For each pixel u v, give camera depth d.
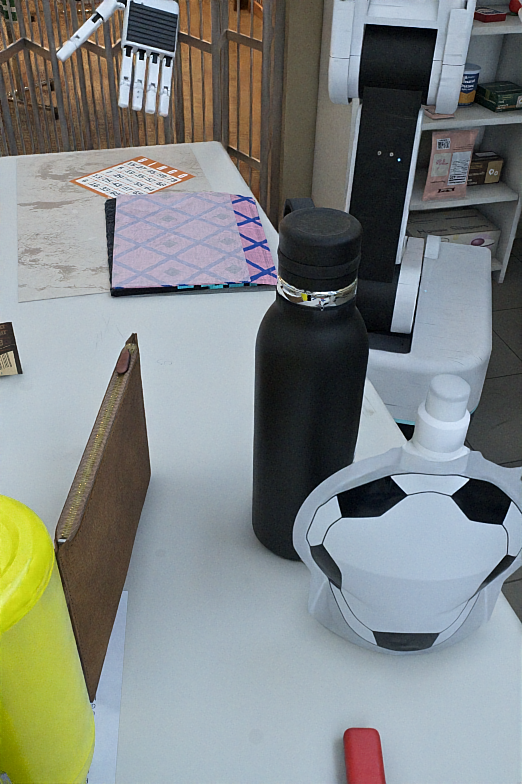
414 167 1.275
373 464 0.416
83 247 0.936
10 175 1.119
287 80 2.092
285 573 0.540
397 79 1.207
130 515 0.496
